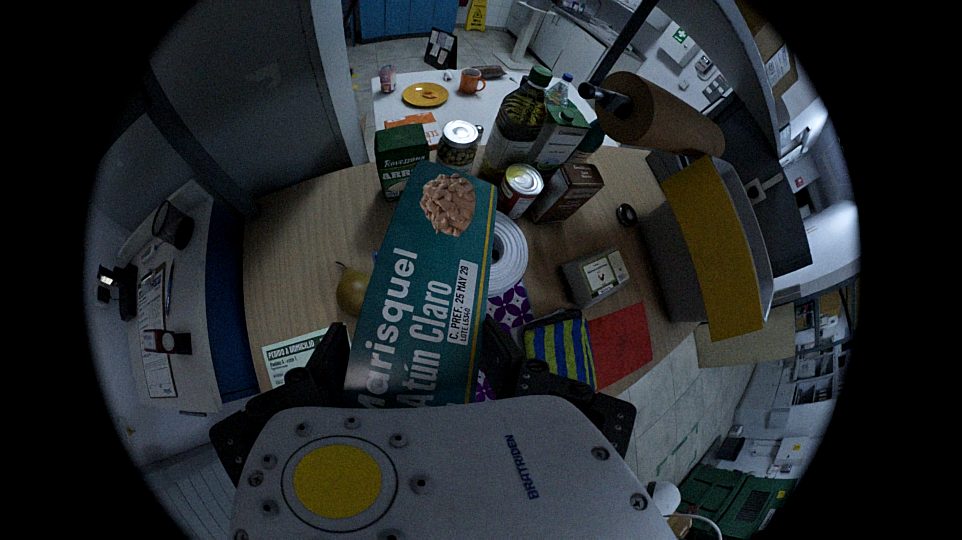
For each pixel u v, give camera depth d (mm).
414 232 139
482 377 423
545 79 280
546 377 87
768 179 304
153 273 210
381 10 1498
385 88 736
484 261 149
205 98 149
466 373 118
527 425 55
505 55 2201
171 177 207
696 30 90
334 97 358
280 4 99
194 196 263
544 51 2067
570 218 553
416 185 154
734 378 1724
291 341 370
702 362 1557
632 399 1393
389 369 106
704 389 1559
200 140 212
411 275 129
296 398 60
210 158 216
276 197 432
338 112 399
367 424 51
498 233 443
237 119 244
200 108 156
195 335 235
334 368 90
